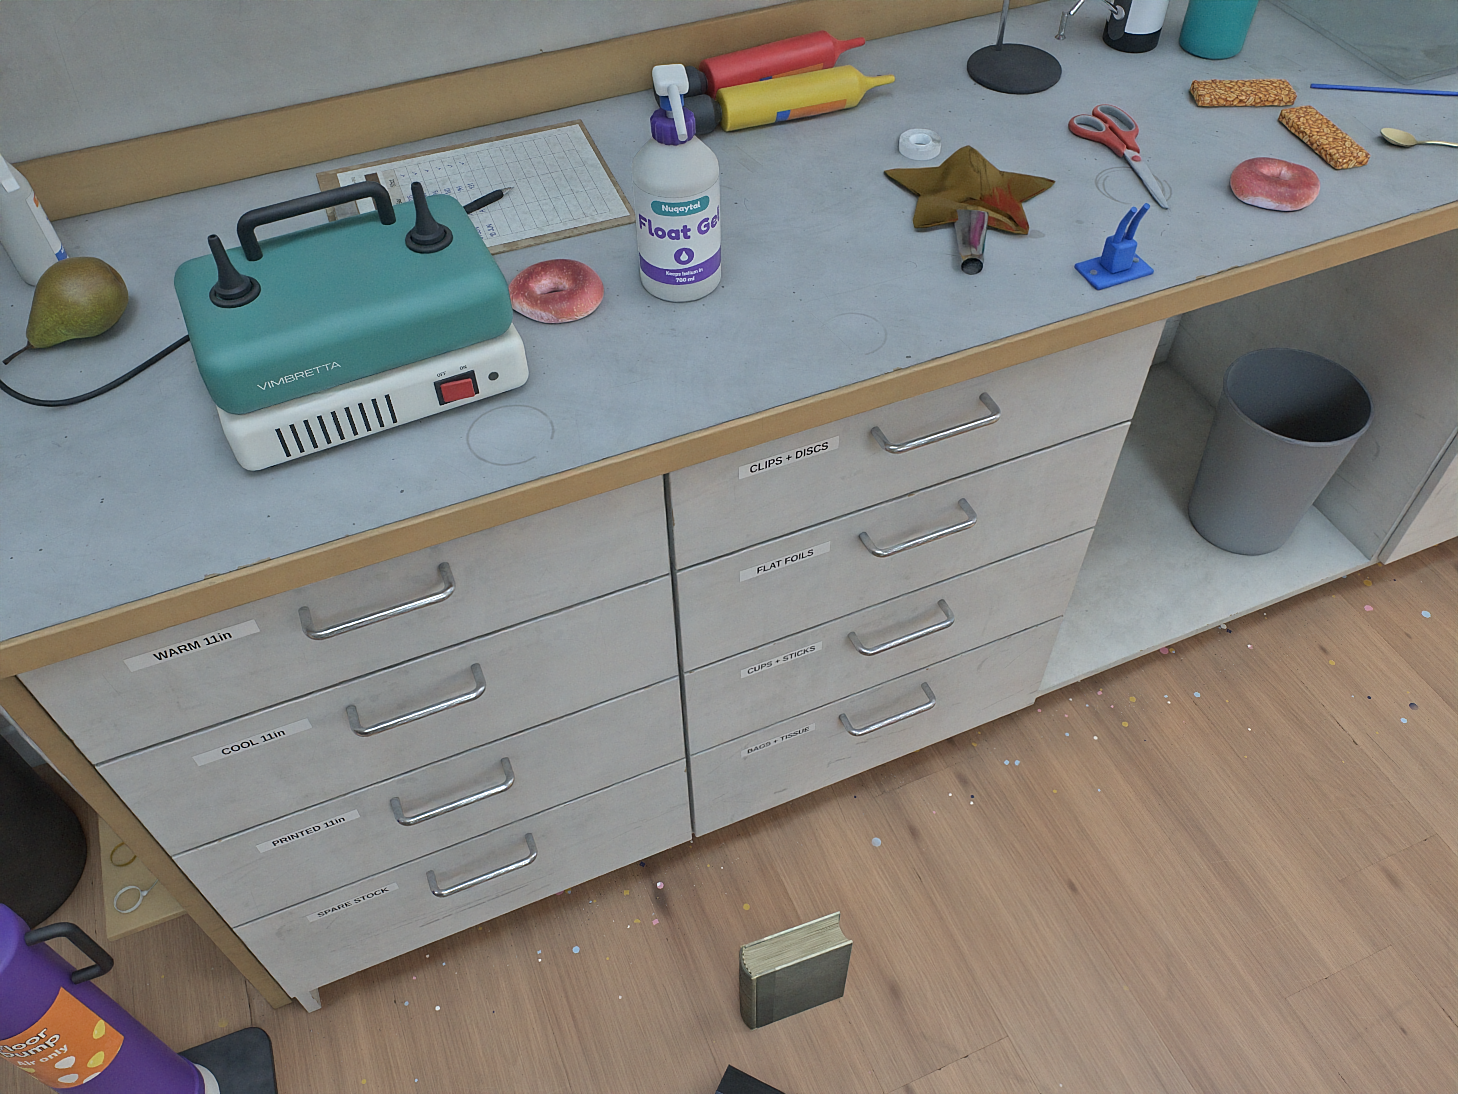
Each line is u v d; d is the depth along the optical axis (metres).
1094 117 1.398
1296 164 1.312
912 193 1.317
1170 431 2.231
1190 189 1.317
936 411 1.206
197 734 1.104
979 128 1.405
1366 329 1.874
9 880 1.625
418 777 1.300
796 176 1.341
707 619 1.307
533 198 1.311
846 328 1.164
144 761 1.101
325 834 1.307
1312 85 1.456
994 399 1.231
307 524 1.000
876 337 1.154
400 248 1.030
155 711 1.059
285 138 1.333
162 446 1.064
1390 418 1.884
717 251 1.172
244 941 1.398
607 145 1.388
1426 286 1.746
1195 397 2.292
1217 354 2.216
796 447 1.157
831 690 1.538
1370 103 1.435
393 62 1.329
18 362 1.141
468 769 1.329
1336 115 1.417
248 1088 1.559
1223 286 1.225
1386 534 1.967
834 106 1.411
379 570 1.046
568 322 1.174
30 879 1.657
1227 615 1.946
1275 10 1.596
